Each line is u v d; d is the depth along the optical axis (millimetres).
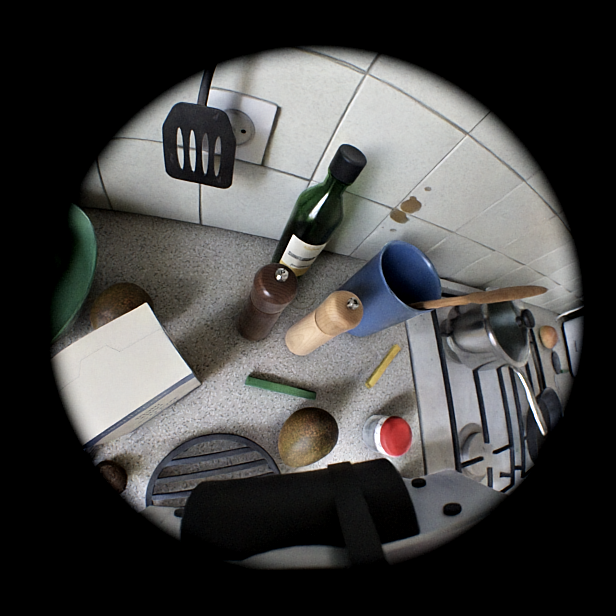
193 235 391
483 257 522
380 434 344
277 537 56
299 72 195
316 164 301
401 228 427
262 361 366
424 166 302
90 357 153
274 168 305
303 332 323
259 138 254
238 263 406
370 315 364
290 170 309
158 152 264
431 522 60
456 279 624
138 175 291
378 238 454
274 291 230
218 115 188
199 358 332
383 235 446
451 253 505
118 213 350
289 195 350
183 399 306
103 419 143
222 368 339
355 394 408
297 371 382
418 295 390
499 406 562
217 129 202
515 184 316
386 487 66
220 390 328
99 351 157
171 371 173
